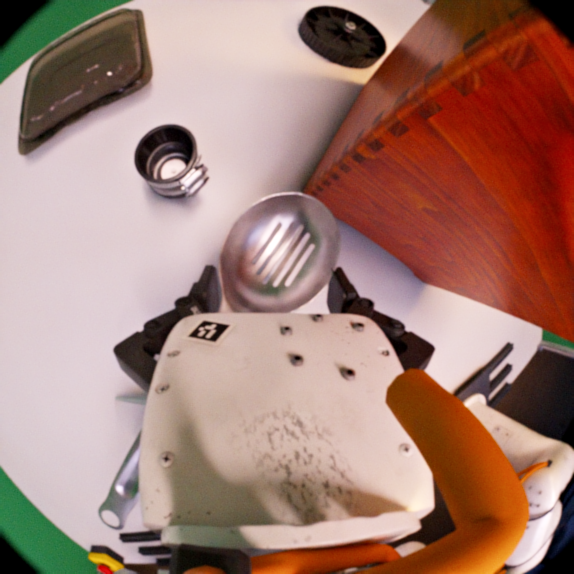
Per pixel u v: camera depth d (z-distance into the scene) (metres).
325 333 0.112
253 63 0.288
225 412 0.073
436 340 0.424
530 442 0.266
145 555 0.313
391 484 0.054
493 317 0.470
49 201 0.243
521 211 0.092
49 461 0.267
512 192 0.086
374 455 0.062
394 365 0.097
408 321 0.400
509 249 0.132
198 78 0.273
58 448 0.274
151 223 0.290
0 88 0.138
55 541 0.212
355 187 0.202
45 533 0.203
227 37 0.269
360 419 0.073
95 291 0.279
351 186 0.205
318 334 0.110
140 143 0.184
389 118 0.100
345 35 0.290
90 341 0.283
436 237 0.200
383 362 0.098
